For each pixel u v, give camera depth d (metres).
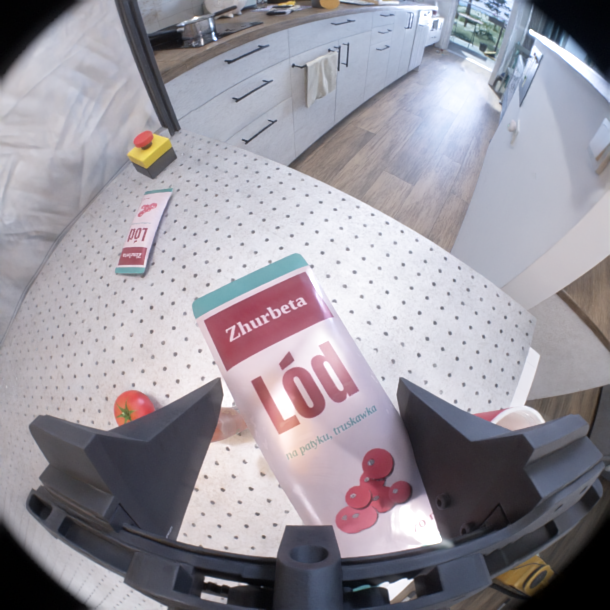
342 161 1.508
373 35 1.103
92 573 0.186
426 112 1.753
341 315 0.355
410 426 0.101
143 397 0.289
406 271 0.374
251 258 0.386
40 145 0.266
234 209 0.419
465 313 0.351
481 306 0.353
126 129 0.428
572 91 0.250
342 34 0.924
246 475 0.286
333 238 0.395
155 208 0.403
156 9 0.560
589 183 0.208
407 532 0.081
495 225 0.673
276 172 0.445
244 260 0.386
